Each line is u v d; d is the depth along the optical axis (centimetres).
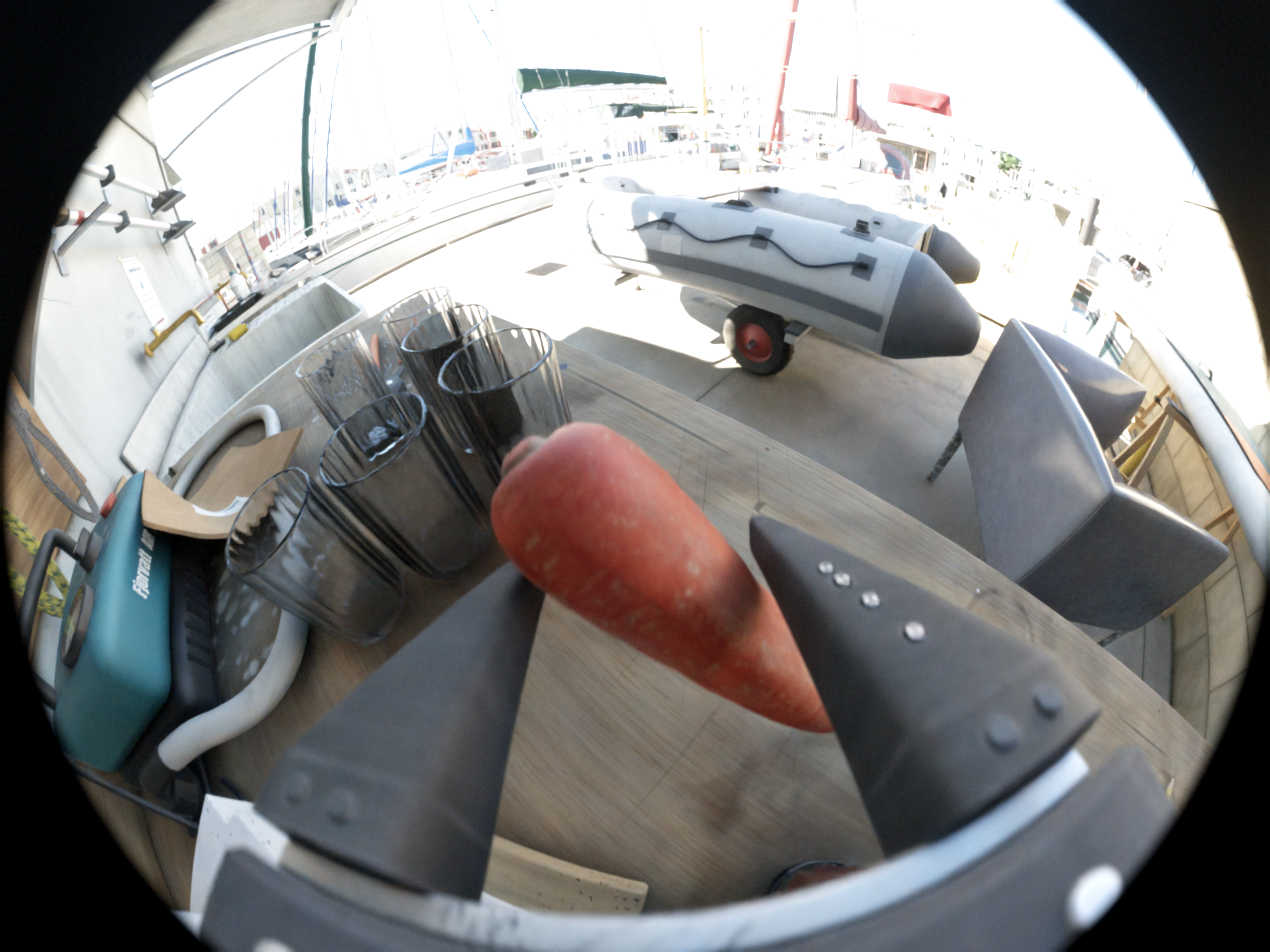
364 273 481.8
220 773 11.2
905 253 84.4
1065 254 131.7
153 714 8.4
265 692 14.0
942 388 161.1
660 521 7.4
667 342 198.0
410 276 369.6
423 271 372.2
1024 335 65.2
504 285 286.7
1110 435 62.6
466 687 5.2
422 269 380.2
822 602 6.0
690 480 25.5
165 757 6.9
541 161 547.9
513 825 12.9
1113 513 34.3
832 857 10.6
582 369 35.2
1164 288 80.6
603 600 7.3
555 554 6.9
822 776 13.4
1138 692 8.8
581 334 212.2
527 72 480.0
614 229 141.1
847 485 24.0
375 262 478.3
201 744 9.3
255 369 90.3
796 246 100.9
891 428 145.0
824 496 23.7
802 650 6.7
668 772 14.5
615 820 13.1
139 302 39.2
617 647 18.8
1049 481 51.5
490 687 5.8
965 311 81.1
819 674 5.9
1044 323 174.4
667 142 687.7
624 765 14.9
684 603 7.5
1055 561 47.4
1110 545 37.4
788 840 11.6
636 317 220.3
